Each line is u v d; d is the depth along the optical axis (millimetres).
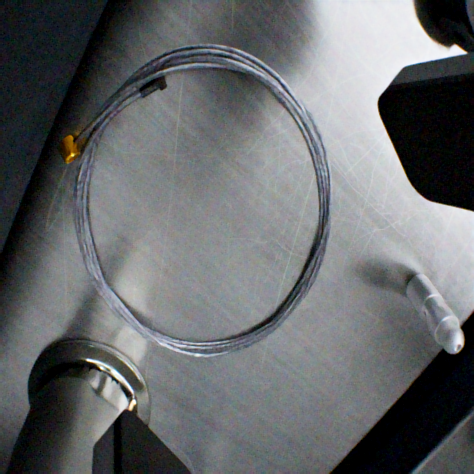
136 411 183
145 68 132
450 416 220
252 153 147
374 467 251
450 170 65
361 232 162
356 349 185
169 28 130
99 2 104
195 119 141
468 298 179
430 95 59
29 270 159
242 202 154
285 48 134
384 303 176
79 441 142
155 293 167
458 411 217
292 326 178
